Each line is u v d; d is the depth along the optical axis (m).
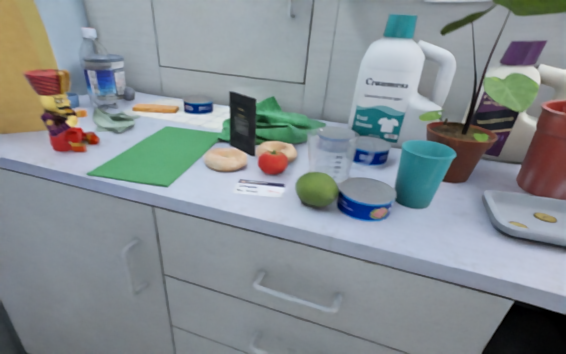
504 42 0.753
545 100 0.780
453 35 0.776
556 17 0.717
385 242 0.470
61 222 0.699
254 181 0.612
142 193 0.570
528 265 0.443
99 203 0.625
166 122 0.886
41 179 0.649
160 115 0.933
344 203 0.519
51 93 0.633
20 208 0.726
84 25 1.086
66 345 1.006
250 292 0.601
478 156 0.610
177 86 1.094
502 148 0.730
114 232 0.653
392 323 0.518
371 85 0.736
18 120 0.756
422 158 0.500
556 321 0.857
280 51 0.926
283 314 0.598
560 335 0.837
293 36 0.896
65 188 0.638
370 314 0.525
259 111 0.889
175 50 1.034
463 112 0.845
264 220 0.506
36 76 0.606
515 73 0.567
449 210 0.555
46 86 0.621
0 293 0.972
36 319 0.985
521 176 0.636
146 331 0.803
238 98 0.681
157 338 0.801
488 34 0.755
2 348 1.107
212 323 0.690
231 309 0.645
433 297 0.468
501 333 0.822
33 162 0.638
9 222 0.769
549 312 0.876
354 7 0.816
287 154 0.682
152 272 0.675
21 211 0.730
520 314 0.878
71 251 0.742
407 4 0.777
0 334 1.085
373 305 0.514
